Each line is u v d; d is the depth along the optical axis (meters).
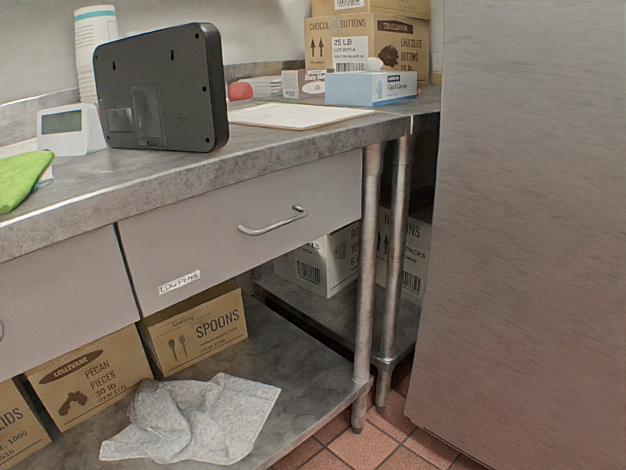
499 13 0.500
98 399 0.863
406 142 0.765
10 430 0.680
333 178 0.655
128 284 0.455
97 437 0.797
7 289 0.349
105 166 0.457
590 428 0.579
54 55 0.811
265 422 0.862
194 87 0.433
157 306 0.493
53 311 0.394
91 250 0.410
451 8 0.555
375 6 1.032
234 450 0.763
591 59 0.426
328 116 0.666
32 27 0.748
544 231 0.570
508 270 0.643
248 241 0.569
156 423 0.793
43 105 0.809
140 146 0.516
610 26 0.392
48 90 0.832
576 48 0.436
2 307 0.348
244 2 1.128
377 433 1.073
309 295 1.336
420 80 1.286
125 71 0.473
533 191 0.565
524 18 0.475
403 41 1.149
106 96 0.509
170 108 0.463
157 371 1.016
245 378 0.995
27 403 0.718
